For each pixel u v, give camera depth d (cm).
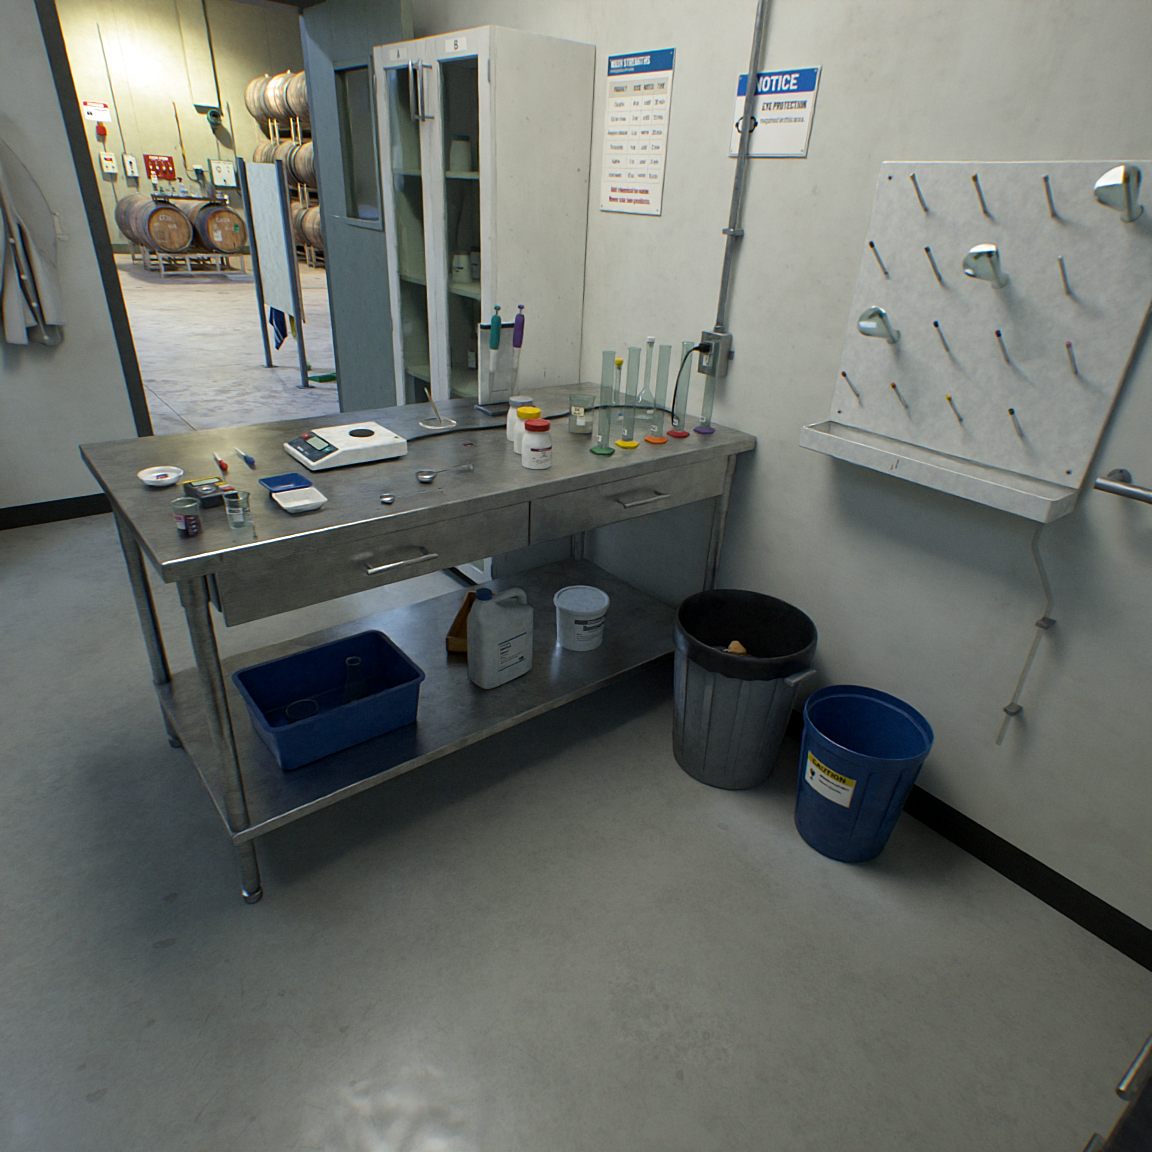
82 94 1226.0
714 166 208.5
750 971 165.7
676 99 213.1
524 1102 140.3
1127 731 162.9
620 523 277.4
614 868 188.4
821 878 189.1
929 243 168.0
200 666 145.6
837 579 209.6
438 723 200.2
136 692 242.1
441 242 255.8
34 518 346.6
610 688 256.0
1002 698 181.9
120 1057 144.6
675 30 208.1
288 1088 140.8
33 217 303.1
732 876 188.1
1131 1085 76.4
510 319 248.0
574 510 187.8
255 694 196.8
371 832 194.9
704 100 206.1
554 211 243.1
